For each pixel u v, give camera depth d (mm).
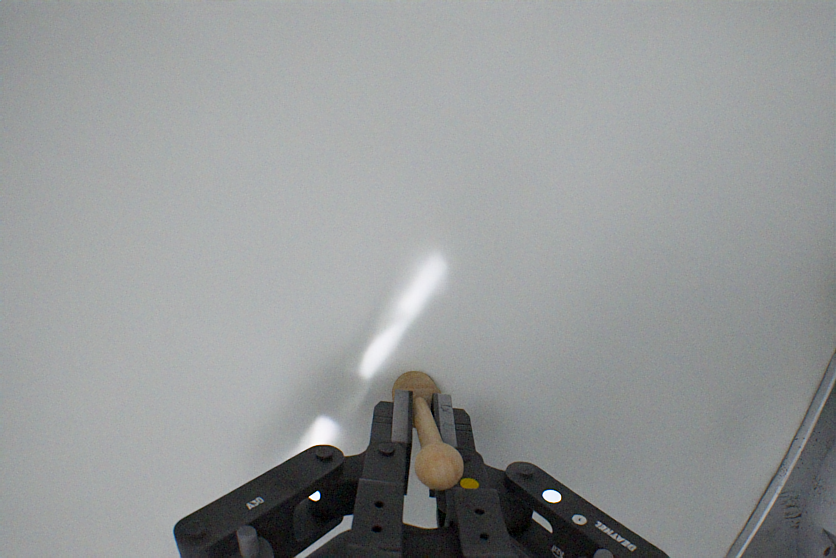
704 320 259
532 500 140
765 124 272
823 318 280
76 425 191
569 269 244
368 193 225
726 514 264
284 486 123
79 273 194
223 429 209
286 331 217
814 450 266
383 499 121
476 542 112
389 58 227
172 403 204
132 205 200
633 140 252
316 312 220
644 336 252
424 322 229
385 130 226
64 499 187
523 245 239
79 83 191
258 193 214
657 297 253
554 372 242
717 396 261
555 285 242
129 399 199
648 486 252
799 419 276
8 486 177
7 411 180
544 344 241
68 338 192
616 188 249
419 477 122
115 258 198
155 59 201
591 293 246
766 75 274
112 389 197
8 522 175
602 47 250
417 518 227
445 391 231
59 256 191
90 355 195
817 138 283
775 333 271
